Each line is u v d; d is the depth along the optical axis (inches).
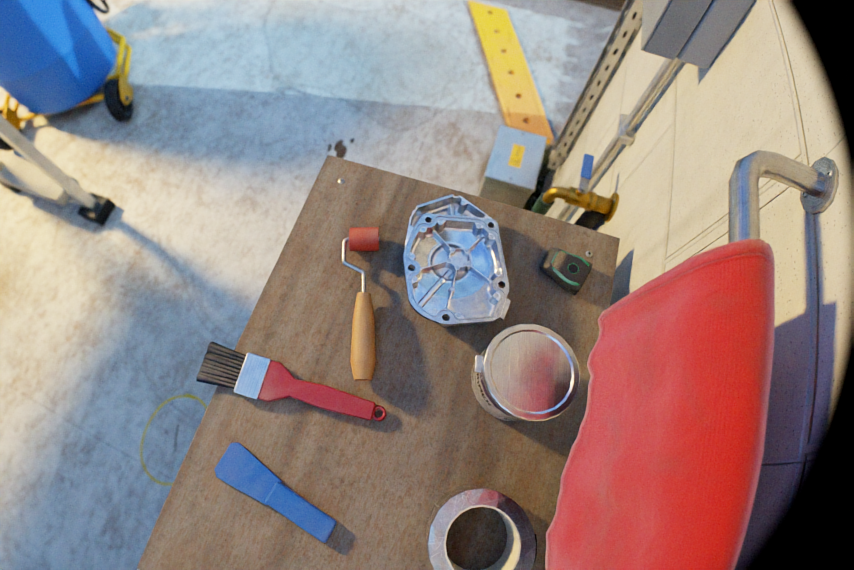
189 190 65.45
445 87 69.68
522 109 66.13
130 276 60.51
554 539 12.47
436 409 20.63
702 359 9.02
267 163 66.32
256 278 58.98
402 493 19.29
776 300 11.20
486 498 17.25
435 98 68.92
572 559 11.04
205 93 73.09
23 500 49.22
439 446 19.97
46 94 65.05
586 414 14.44
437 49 73.16
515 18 75.12
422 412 20.62
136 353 56.02
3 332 58.52
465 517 18.69
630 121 27.83
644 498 9.14
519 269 23.06
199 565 18.56
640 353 11.63
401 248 24.04
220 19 80.61
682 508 7.86
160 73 76.07
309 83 72.12
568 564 11.17
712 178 16.90
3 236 65.07
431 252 23.40
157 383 54.28
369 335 21.14
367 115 68.55
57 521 48.12
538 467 19.25
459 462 19.63
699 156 18.53
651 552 8.17
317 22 78.00
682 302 10.42
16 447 51.95
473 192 61.74
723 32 17.43
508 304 21.04
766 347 7.97
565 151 49.70
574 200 29.32
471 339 21.81
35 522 48.11
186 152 68.37
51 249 63.33
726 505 7.01
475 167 63.35
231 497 19.69
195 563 18.60
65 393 54.47
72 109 74.64
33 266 62.42
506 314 22.17
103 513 48.36
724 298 9.04
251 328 22.86
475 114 67.13
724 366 8.41
